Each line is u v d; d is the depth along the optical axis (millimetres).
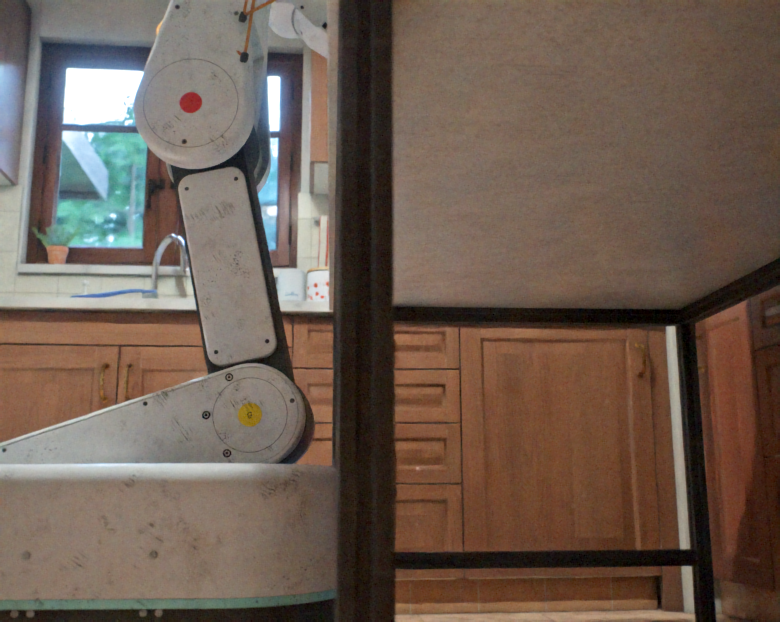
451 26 786
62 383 2463
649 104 947
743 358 2270
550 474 2548
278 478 918
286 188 3298
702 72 875
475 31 795
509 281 1744
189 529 889
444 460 2532
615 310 2008
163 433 1068
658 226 1385
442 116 975
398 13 765
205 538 887
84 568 880
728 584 2437
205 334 1134
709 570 1909
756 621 2282
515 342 2622
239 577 882
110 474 902
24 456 1061
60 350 2479
